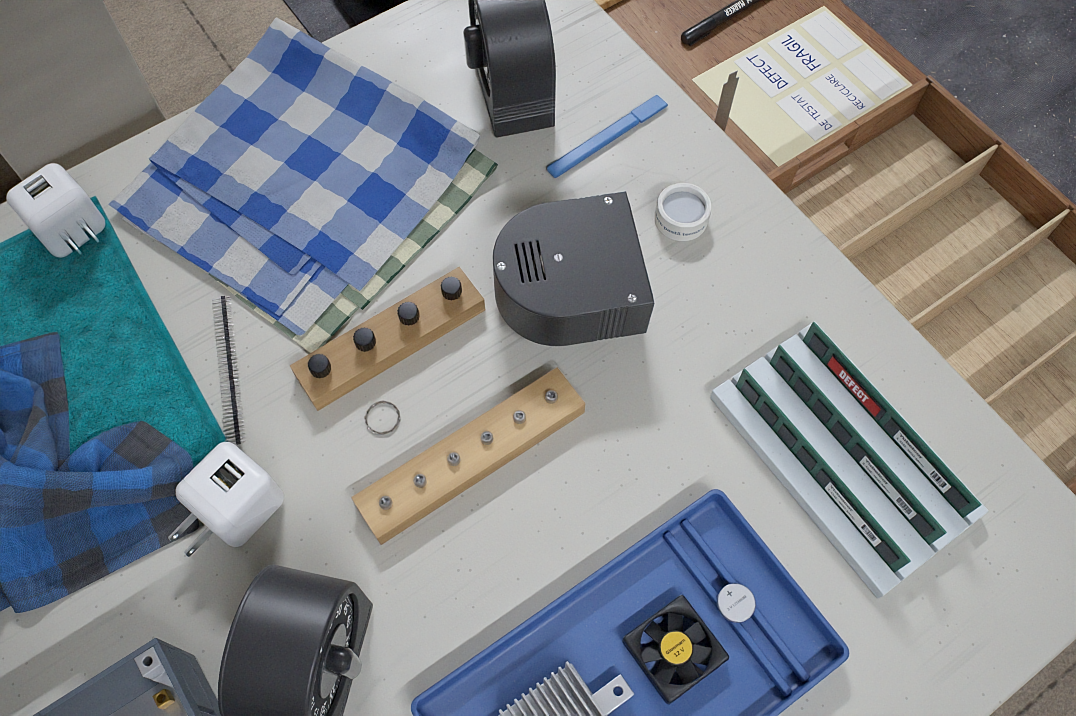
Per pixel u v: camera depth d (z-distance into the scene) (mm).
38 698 484
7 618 502
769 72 1056
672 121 648
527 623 486
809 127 1021
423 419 553
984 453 542
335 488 534
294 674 409
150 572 513
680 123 648
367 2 1698
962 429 548
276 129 631
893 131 1014
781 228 610
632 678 486
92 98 1180
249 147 624
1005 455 541
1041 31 1678
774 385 549
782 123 1025
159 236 602
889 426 528
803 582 510
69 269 594
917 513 500
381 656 494
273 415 554
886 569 502
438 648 496
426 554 518
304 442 547
